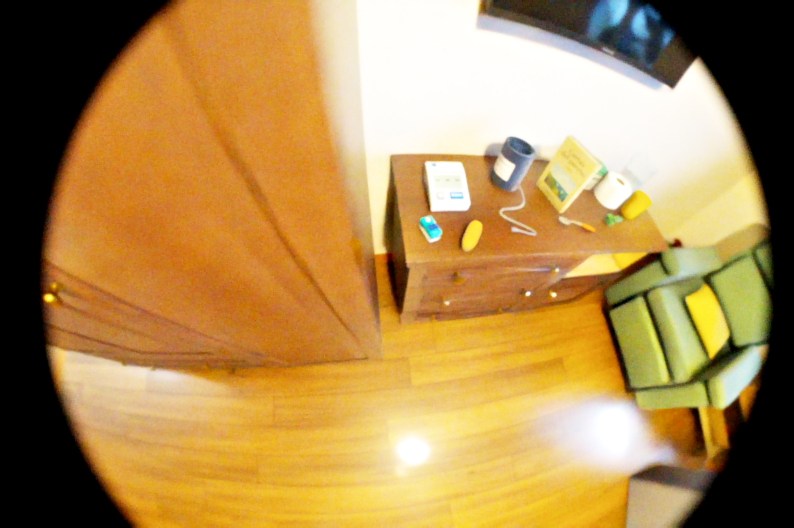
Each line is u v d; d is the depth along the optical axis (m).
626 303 1.134
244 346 0.584
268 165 0.129
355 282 0.300
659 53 0.350
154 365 0.892
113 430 0.809
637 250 0.678
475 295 0.909
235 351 0.634
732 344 0.825
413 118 0.649
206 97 0.084
